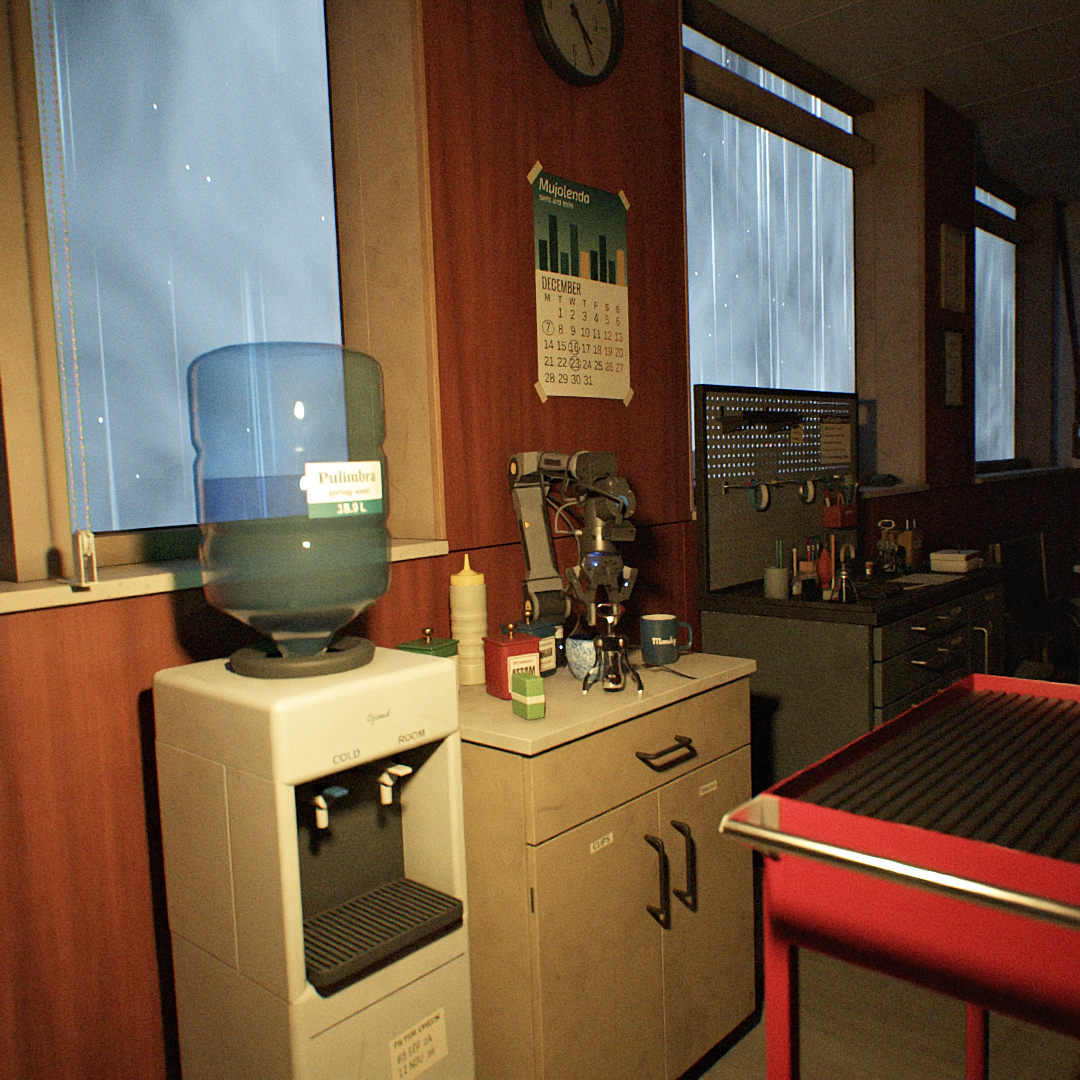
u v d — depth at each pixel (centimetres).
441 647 168.9
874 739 112.3
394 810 147.1
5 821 132.3
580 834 156.9
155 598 147.3
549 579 197.3
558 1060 154.5
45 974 136.9
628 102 230.9
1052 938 76.2
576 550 221.7
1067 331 564.3
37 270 141.4
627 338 233.3
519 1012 154.0
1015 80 363.0
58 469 144.6
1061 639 541.0
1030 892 70.9
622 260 230.8
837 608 227.7
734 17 301.3
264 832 121.3
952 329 393.1
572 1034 156.9
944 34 320.0
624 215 230.9
